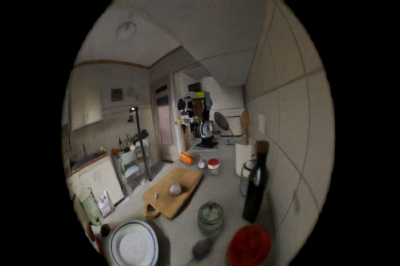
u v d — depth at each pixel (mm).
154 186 391
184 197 325
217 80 840
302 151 93
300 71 69
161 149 2955
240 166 397
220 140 977
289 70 107
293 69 90
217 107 1263
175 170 519
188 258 133
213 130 1356
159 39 1459
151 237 168
